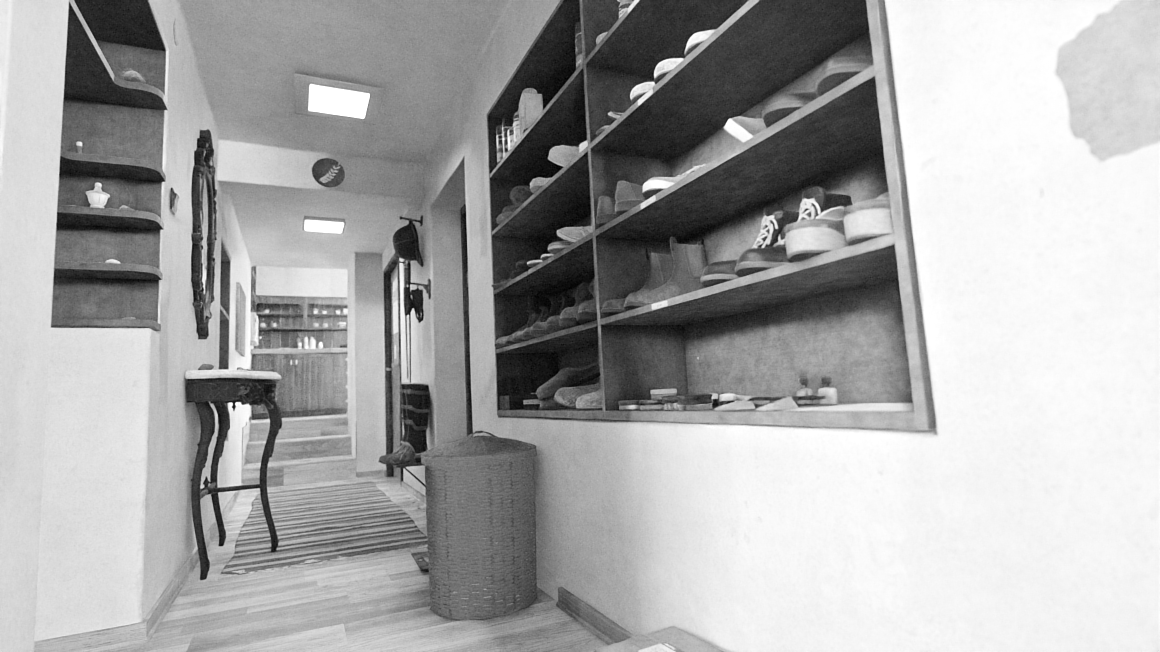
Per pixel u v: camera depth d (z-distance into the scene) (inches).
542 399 86.80
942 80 32.65
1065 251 27.36
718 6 62.76
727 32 49.26
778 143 45.76
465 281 156.27
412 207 168.95
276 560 108.46
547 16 83.91
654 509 58.44
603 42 68.31
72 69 74.86
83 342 74.65
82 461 73.10
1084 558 26.70
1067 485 27.29
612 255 70.74
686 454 53.73
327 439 239.66
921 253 33.68
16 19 40.14
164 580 86.79
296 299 333.42
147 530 76.40
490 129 109.37
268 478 214.06
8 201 39.14
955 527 31.92
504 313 105.93
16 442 40.36
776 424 43.47
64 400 73.11
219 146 143.00
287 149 149.54
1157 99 24.39
